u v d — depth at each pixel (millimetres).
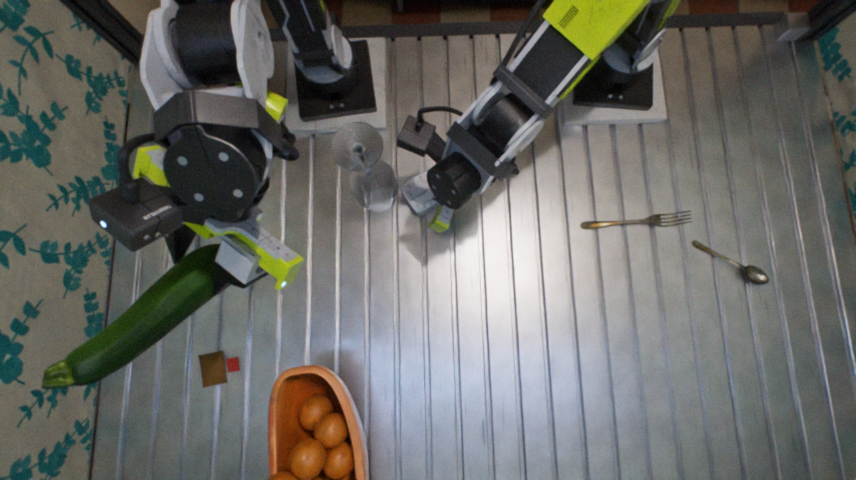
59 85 691
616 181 816
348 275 779
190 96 284
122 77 832
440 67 849
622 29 429
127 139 831
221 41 308
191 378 751
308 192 808
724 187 799
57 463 667
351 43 803
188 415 740
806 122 822
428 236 790
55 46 686
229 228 396
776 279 773
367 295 784
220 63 317
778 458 716
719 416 729
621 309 762
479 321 762
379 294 772
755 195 795
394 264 794
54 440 663
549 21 444
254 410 740
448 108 586
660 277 772
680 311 760
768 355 745
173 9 323
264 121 316
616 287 769
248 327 770
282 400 649
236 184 309
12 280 605
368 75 811
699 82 836
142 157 413
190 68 318
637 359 756
